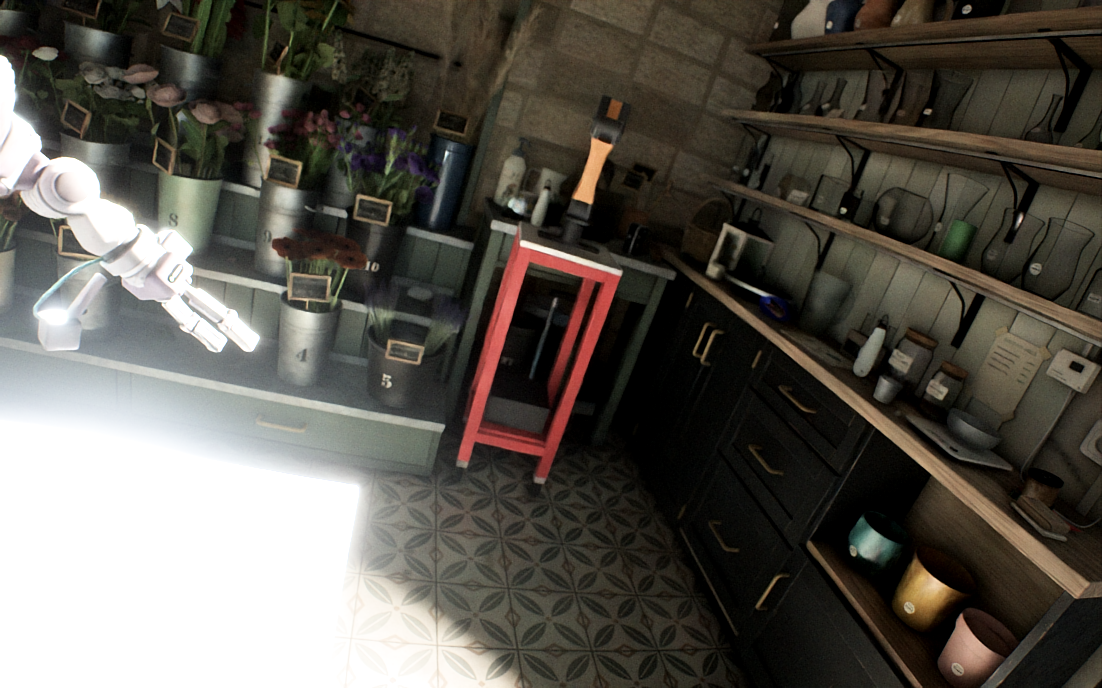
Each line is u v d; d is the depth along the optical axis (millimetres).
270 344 1731
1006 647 916
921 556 1124
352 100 1737
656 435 2093
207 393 1473
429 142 2120
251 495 494
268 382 1547
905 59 1526
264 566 428
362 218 1646
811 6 1895
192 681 320
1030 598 991
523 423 1804
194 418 1493
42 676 282
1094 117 1033
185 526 430
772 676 1239
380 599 1259
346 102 1820
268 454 1576
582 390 2400
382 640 1157
